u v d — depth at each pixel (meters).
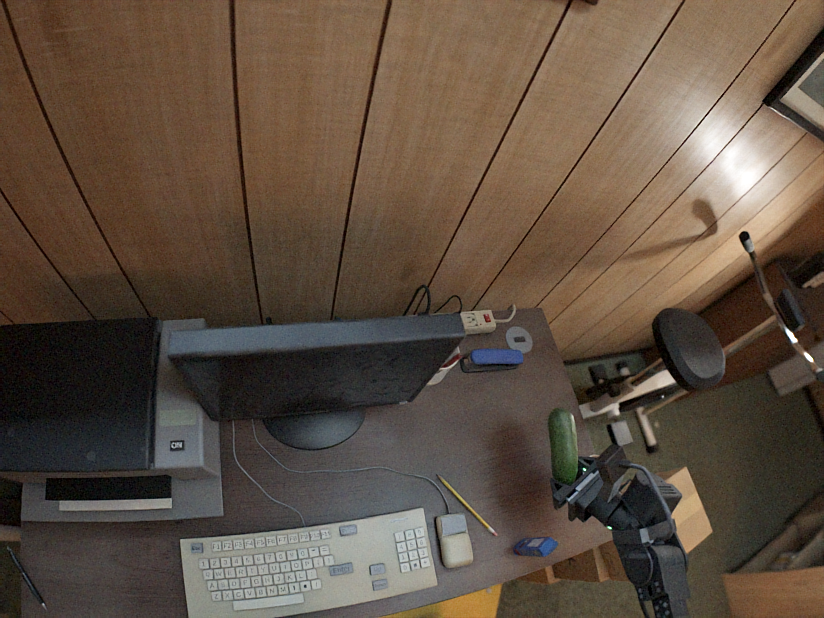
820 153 0.742
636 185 0.767
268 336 0.447
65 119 0.403
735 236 1.064
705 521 0.888
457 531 0.682
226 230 0.665
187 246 0.675
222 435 0.698
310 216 0.683
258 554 0.585
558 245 0.923
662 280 1.243
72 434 0.487
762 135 0.668
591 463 0.637
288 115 0.500
